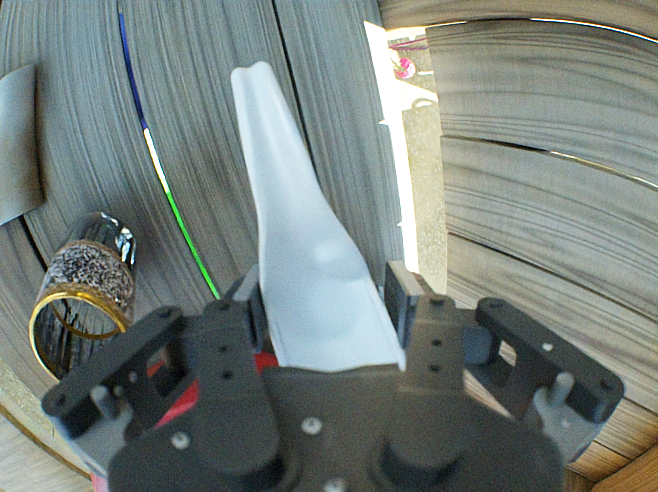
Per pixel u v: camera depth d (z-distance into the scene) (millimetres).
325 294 119
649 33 60
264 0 207
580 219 232
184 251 253
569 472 311
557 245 270
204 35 193
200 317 89
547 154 239
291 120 102
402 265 121
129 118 185
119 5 391
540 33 170
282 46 240
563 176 232
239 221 277
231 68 221
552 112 210
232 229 275
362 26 279
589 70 150
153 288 243
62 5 88
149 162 209
